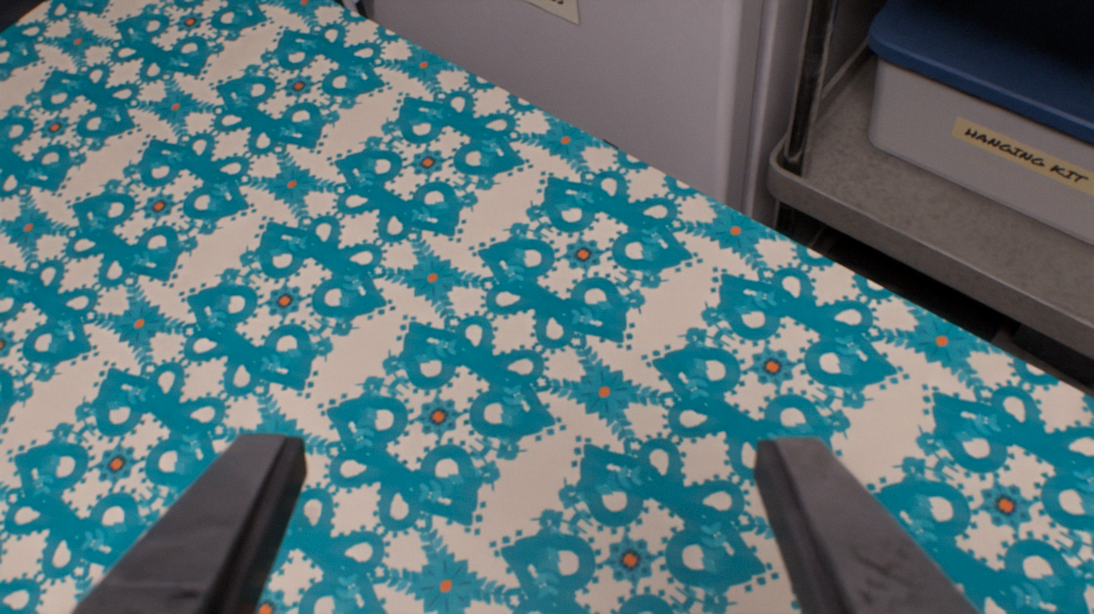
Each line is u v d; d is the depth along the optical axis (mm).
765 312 448
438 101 552
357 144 541
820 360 431
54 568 419
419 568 399
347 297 482
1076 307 713
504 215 499
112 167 555
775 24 732
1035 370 415
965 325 933
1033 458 394
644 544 394
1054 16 699
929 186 792
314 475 429
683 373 435
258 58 593
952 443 402
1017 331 1021
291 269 497
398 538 408
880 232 750
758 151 866
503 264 482
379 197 517
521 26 849
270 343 472
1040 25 696
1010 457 395
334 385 454
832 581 82
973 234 760
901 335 433
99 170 555
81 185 550
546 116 535
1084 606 359
